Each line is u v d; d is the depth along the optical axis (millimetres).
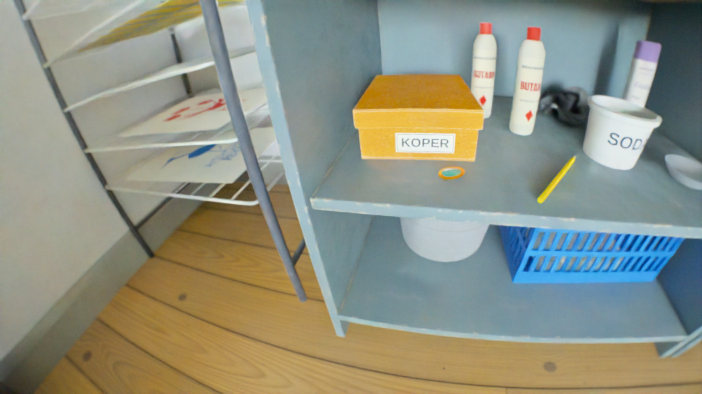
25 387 364
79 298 541
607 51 502
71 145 524
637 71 386
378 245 630
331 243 435
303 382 470
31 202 433
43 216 463
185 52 841
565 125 481
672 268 383
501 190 321
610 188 299
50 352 441
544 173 343
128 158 708
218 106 597
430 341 519
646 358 374
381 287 533
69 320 505
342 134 446
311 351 525
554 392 383
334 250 451
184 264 756
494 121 509
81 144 532
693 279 325
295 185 323
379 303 503
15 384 345
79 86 518
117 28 389
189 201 966
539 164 364
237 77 863
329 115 385
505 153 398
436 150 387
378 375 473
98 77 566
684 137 365
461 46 618
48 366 428
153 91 762
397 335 540
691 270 333
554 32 525
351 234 540
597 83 556
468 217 302
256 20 215
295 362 506
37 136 434
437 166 381
